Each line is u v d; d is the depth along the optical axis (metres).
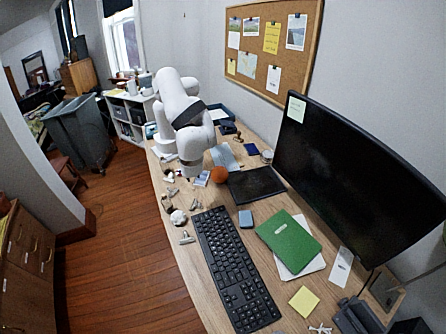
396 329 0.292
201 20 1.146
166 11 1.192
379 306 0.336
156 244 1.246
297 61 0.604
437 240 0.266
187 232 0.583
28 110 2.723
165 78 0.455
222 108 1.317
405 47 0.249
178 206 0.664
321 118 0.387
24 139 0.597
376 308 0.335
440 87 0.205
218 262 0.490
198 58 1.396
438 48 0.167
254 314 0.373
